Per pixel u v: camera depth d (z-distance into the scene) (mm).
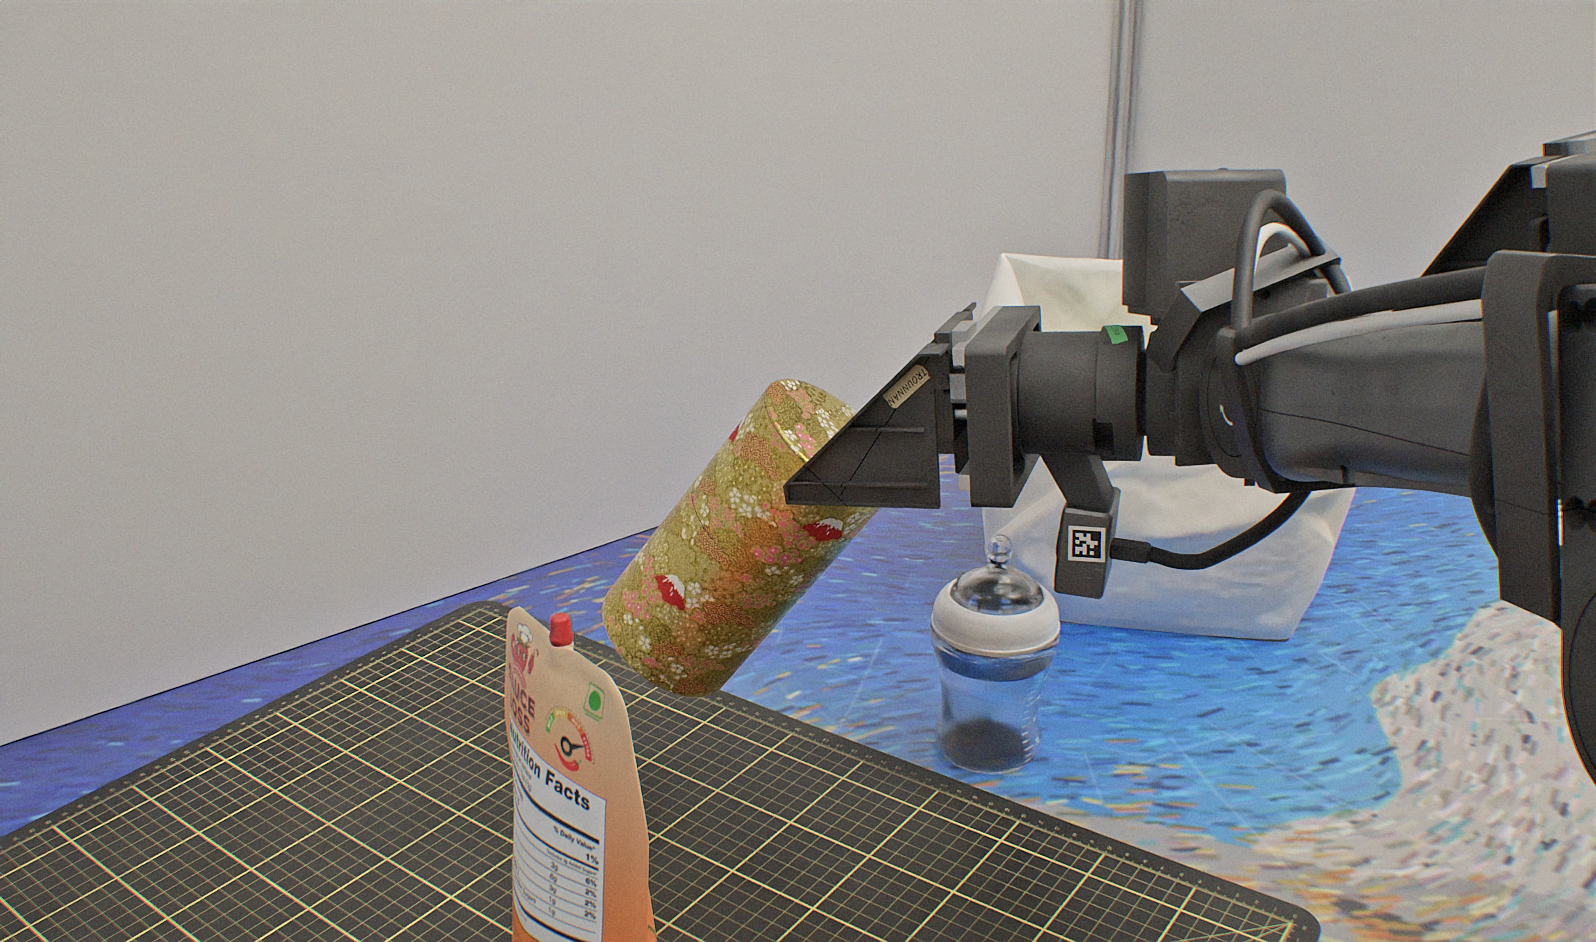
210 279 794
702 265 1036
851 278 1144
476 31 860
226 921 640
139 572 814
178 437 808
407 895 662
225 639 865
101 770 763
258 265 811
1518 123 1025
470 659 881
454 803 734
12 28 681
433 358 909
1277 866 678
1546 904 639
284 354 839
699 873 679
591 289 977
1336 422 430
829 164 1091
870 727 809
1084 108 1282
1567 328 296
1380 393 403
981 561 1018
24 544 763
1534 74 1004
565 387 986
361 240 851
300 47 789
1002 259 1005
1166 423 578
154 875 672
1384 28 1090
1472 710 810
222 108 769
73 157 722
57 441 760
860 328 1167
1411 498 1120
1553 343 319
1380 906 646
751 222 1056
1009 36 1187
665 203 997
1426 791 734
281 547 874
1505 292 300
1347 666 864
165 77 743
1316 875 670
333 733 799
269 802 733
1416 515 1087
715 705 828
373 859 688
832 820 720
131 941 624
